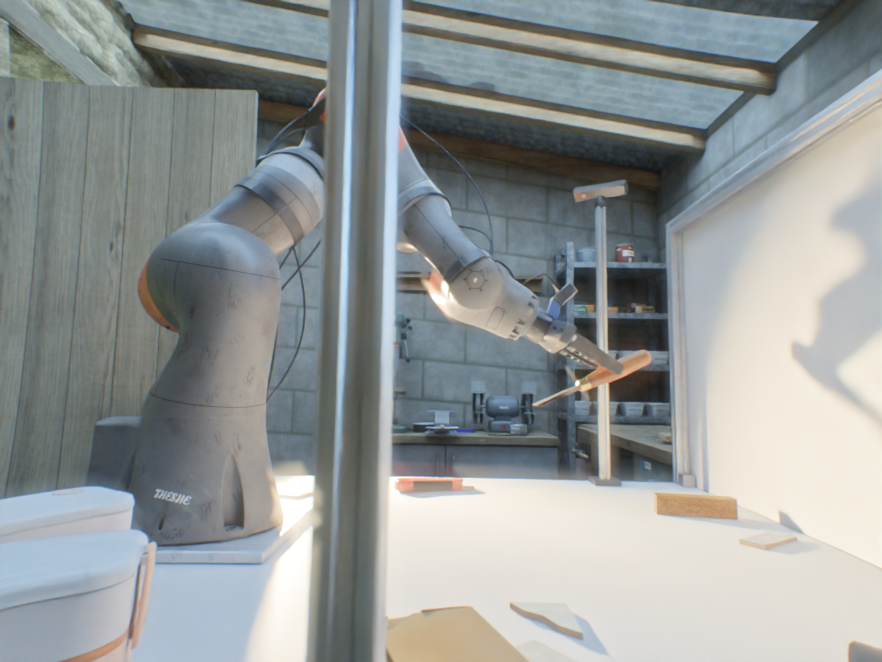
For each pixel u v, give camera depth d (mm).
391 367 179
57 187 1893
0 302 1851
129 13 2993
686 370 1373
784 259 982
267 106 3604
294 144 3654
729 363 1167
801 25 2192
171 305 829
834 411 855
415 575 686
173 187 1895
